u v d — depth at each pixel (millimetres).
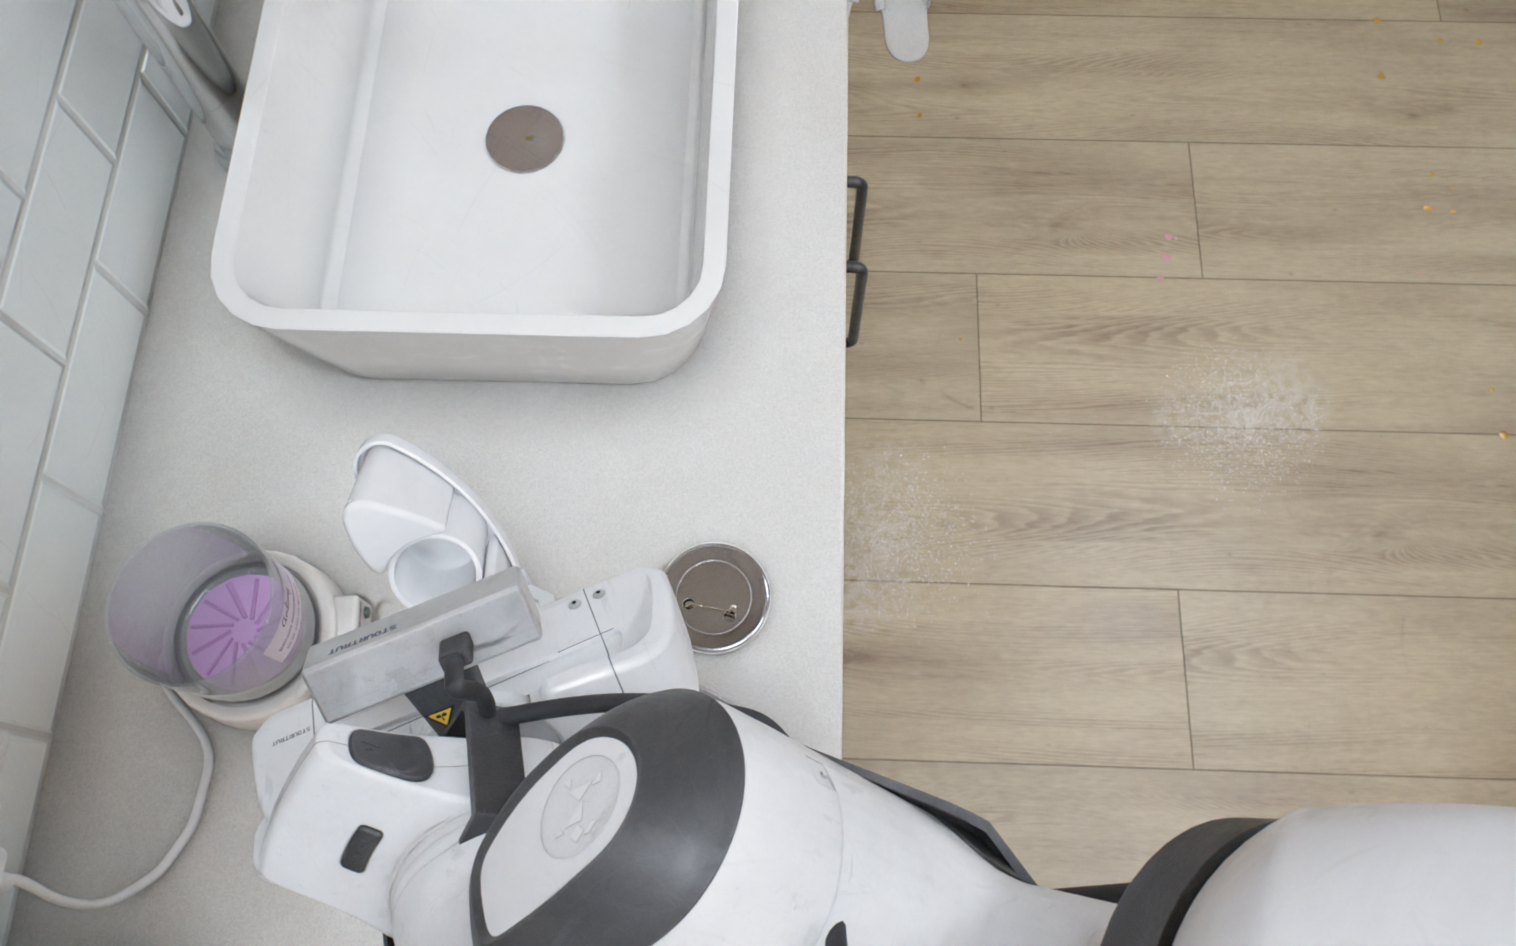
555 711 456
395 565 596
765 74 932
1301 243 1894
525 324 729
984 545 1736
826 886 367
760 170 903
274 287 791
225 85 831
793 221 888
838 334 857
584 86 912
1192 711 1653
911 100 1994
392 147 896
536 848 369
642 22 931
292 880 447
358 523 557
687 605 786
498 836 387
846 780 405
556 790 378
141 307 861
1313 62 2008
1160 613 1699
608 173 886
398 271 861
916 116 1984
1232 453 1778
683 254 860
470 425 837
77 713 774
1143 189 1931
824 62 935
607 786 364
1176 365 1827
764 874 351
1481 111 1971
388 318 732
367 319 732
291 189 816
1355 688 1660
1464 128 1961
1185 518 1745
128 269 842
